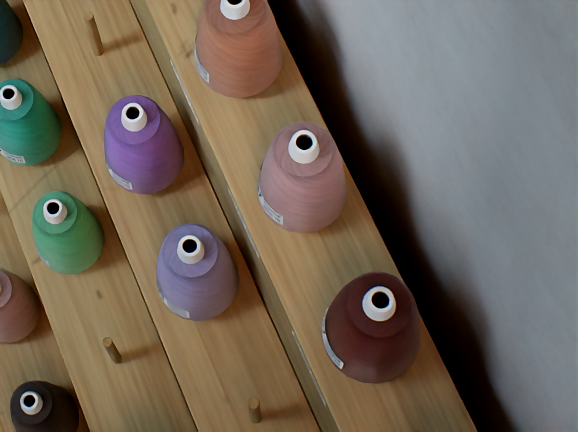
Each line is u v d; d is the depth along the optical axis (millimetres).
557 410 752
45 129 1151
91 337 1137
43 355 1259
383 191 976
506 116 635
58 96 1225
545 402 770
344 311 785
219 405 983
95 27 1054
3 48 1207
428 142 795
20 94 1118
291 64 947
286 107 935
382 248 889
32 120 1126
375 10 794
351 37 882
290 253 896
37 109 1127
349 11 859
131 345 1130
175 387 1112
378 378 831
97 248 1134
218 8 864
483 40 624
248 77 901
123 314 1141
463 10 635
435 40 699
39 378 1251
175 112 1074
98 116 1081
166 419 1103
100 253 1146
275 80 944
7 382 1253
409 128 827
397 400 851
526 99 598
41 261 1168
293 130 827
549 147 594
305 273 890
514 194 671
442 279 903
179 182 1052
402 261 1010
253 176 919
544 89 571
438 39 693
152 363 1122
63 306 1150
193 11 972
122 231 1042
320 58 1008
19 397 1150
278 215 870
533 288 704
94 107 1085
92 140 1074
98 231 1133
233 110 939
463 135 718
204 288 938
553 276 662
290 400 978
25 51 1246
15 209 1189
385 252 888
